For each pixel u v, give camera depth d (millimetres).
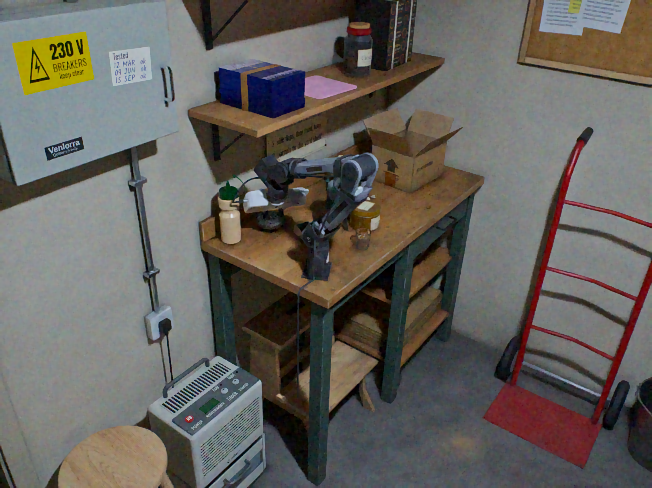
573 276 2212
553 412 2457
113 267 1658
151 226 1723
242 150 1938
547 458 2263
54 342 1579
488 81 2294
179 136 1697
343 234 1975
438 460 2240
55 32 1174
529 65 2177
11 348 1478
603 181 2187
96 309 1659
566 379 2487
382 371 2649
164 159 1679
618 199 2181
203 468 1805
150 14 1338
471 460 2244
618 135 2092
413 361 2713
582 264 2368
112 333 1738
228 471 1931
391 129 2378
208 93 1733
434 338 2859
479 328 2808
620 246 2248
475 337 2845
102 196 1549
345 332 2572
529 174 2348
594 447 2316
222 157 1871
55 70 1200
